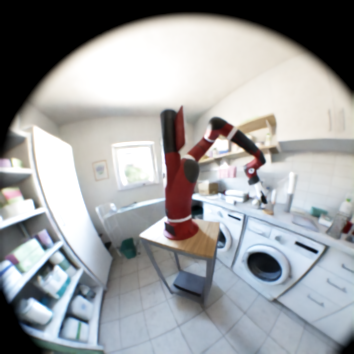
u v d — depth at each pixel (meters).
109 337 0.279
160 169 1.622
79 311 0.262
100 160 0.973
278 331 0.278
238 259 0.885
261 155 0.417
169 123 0.255
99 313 0.439
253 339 0.303
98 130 0.751
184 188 0.348
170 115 0.240
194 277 0.787
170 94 0.692
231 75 0.370
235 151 0.875
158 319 0.542
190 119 1.381
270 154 0.657
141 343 0.320
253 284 0.733
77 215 0.618
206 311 0.617
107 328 0.342
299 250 0.349
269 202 0.844
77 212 0.624
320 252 0.232
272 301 0.536
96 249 0.836
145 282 0.924
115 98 0.486
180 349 0.317
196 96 0.768
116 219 1.442
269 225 0.531
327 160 0.257
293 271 0.382
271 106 0.424
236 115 0.792
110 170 1.132
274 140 0.601
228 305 0.638
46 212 0.248
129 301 0.664
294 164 0.530
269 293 0.557
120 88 0.381
